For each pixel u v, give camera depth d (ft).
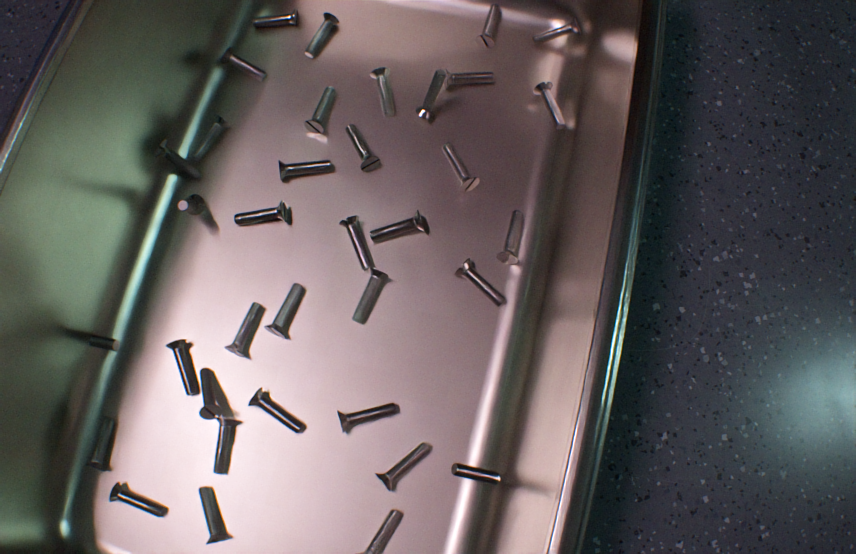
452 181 1.495
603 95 1.224
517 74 1.572
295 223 1.469
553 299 1.244
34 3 1.669
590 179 1.169
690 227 1.469
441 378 1.377
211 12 1.512
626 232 0.934
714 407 1.359
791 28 1.631
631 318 1.412
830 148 1.530
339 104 1.550
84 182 1.209
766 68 1.591
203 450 1.335
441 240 1.457
